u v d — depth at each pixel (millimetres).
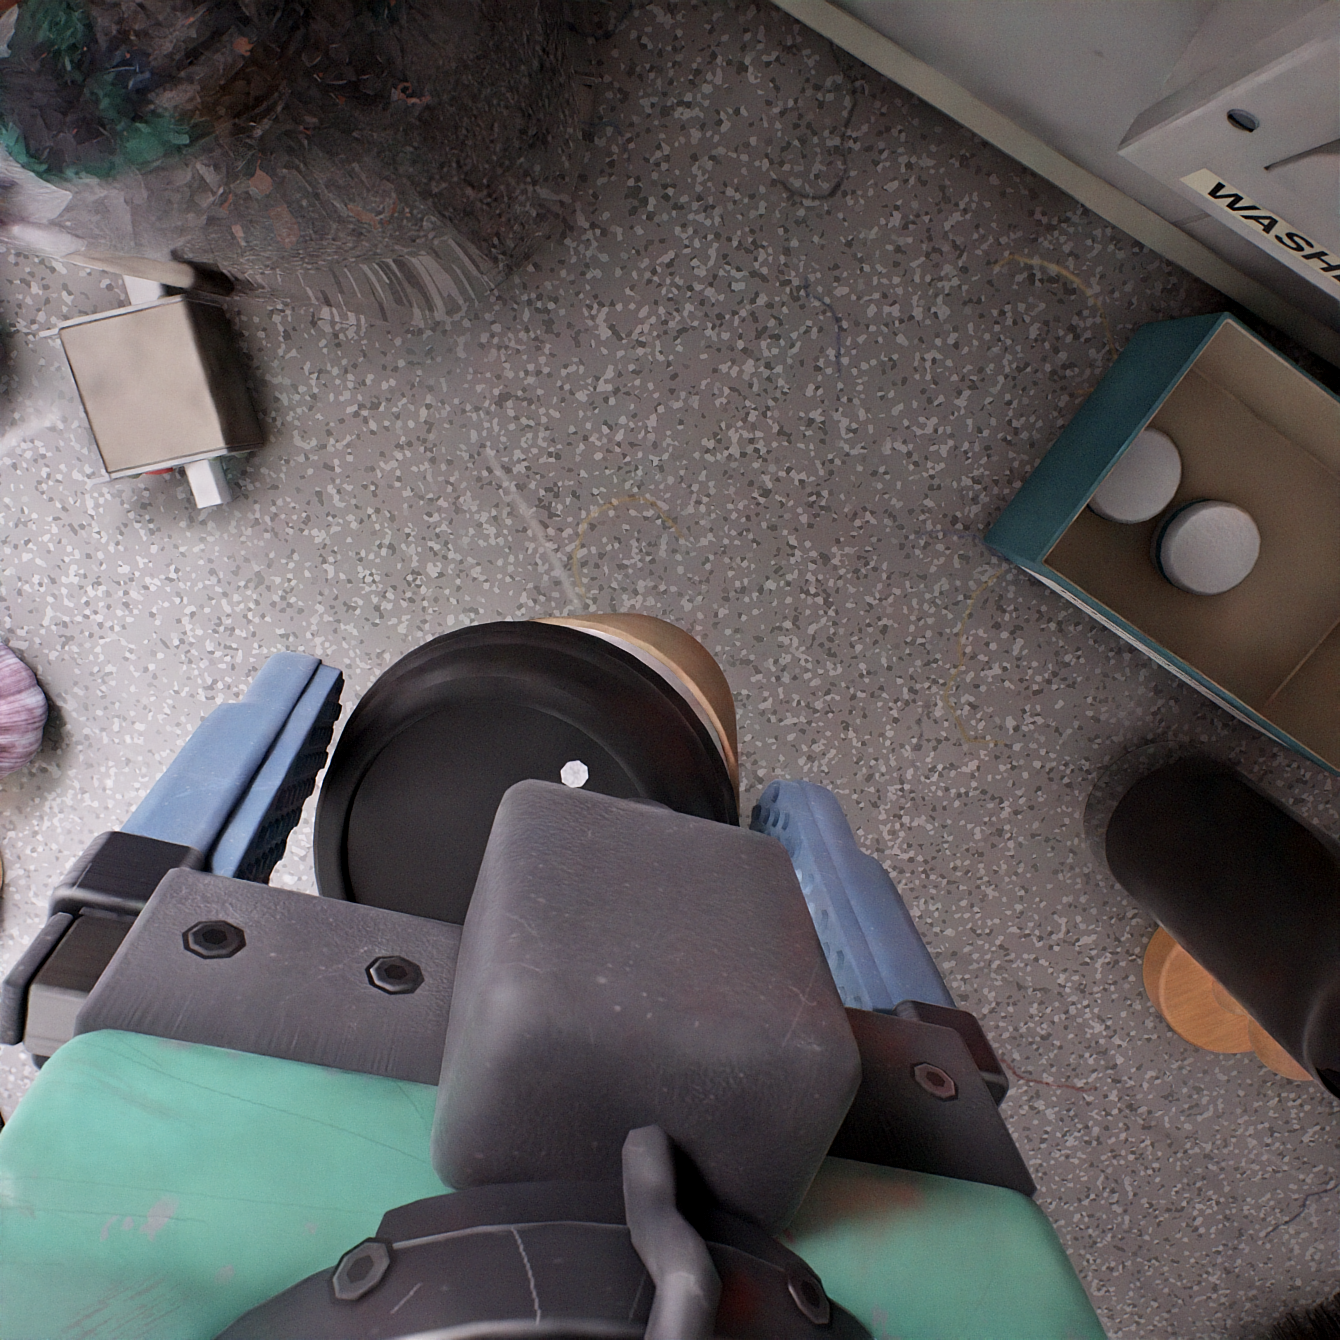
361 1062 75
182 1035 72
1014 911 414
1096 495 350
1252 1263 461
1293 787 399
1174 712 391
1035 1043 431
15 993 82
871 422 363
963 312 353
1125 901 413
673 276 350
